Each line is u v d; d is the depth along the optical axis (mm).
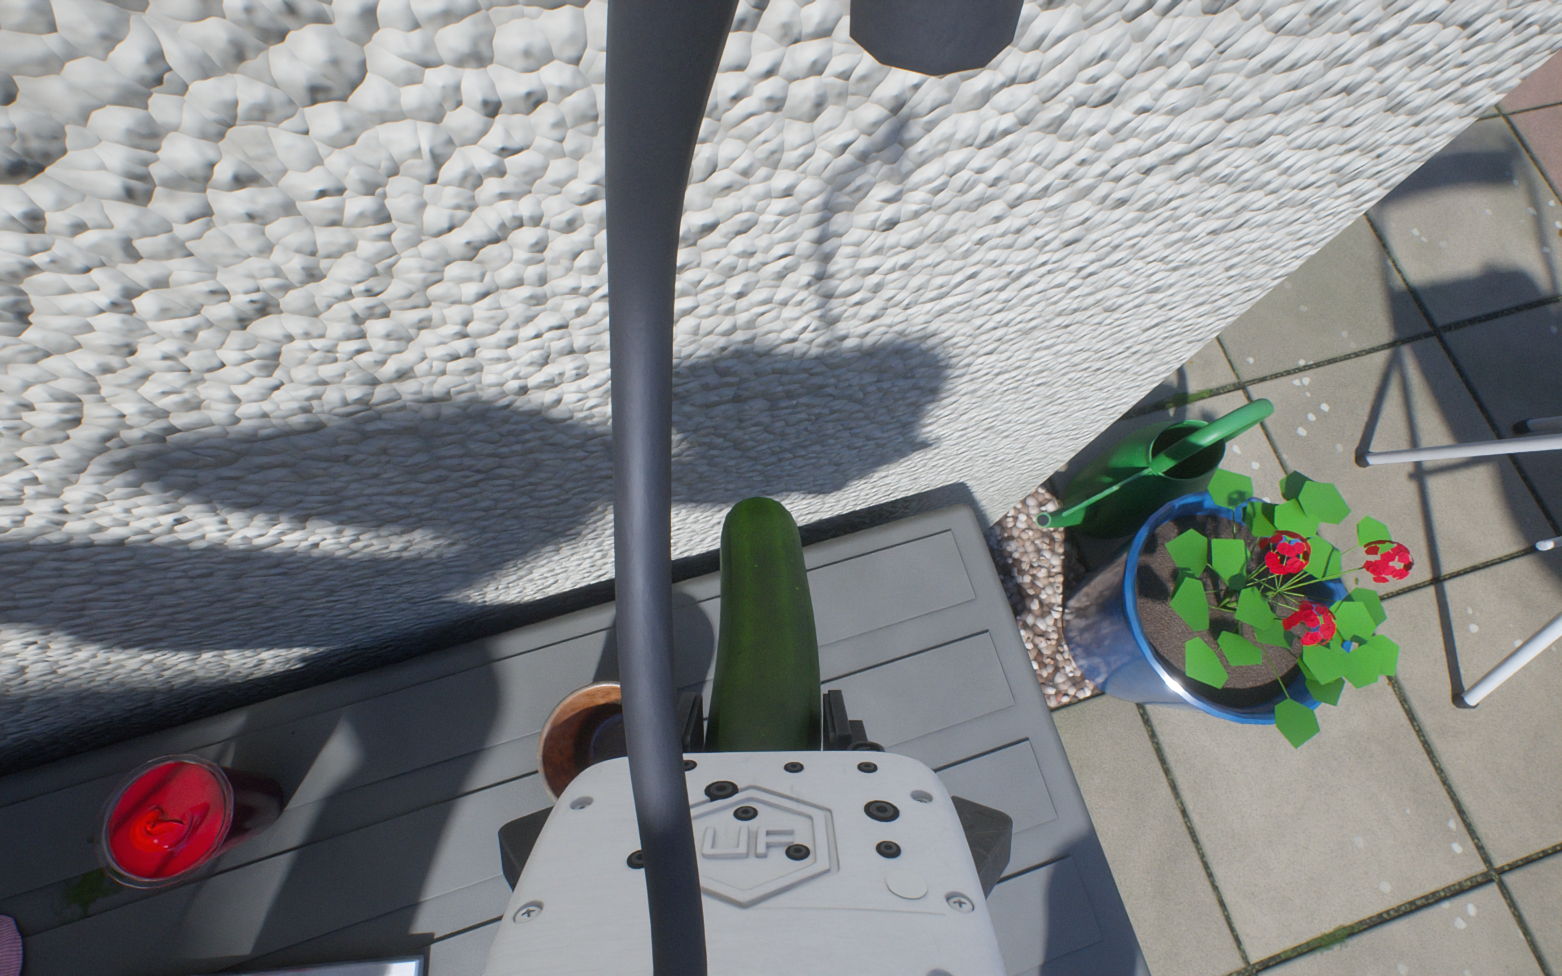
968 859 139
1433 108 268
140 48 124
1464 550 1205
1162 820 1050
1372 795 1084
